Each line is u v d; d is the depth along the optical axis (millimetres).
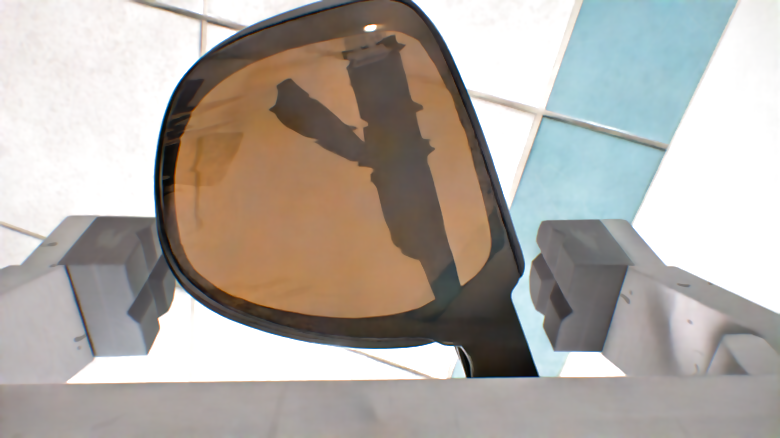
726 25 193
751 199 225
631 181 223
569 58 210
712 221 233
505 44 214
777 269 234
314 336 82
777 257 232
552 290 95
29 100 287
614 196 227
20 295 73
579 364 280
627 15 199
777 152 215
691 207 233
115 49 260
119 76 266
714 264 240
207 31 245
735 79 208
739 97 211
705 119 217
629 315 85
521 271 83
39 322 76
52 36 267
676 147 224
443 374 291
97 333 85
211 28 243
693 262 242
